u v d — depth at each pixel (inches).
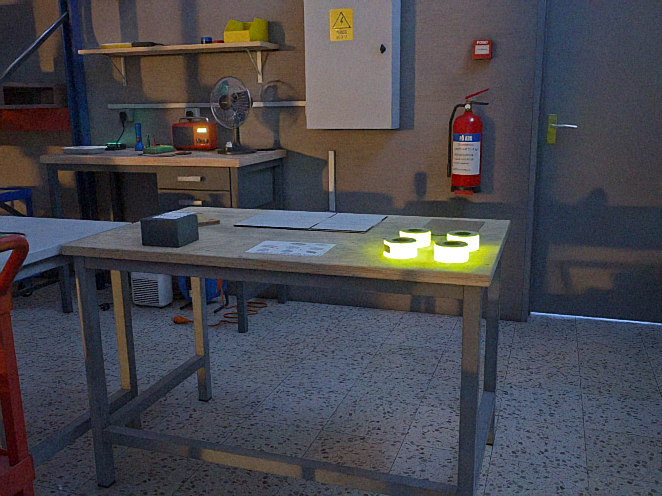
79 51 145.32
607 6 123.34
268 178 141.93
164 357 119.91
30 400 103.33
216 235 75.99
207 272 67.78
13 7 160.26
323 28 128.72
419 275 59.40
